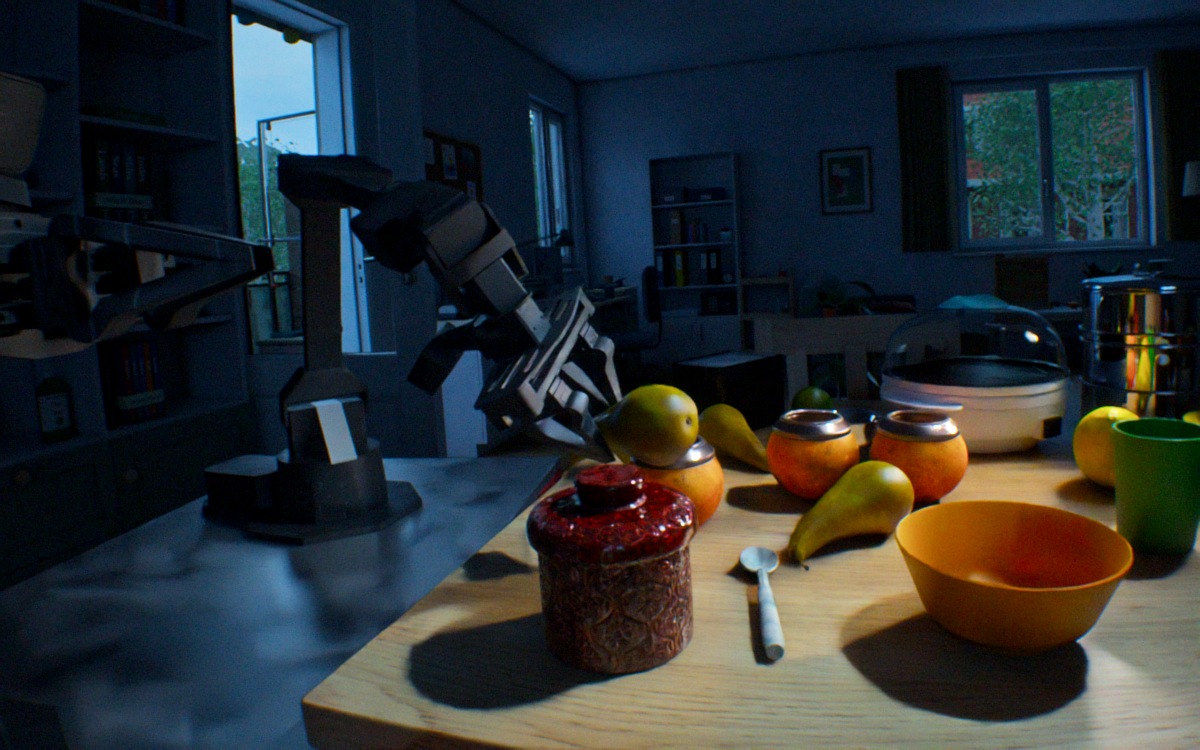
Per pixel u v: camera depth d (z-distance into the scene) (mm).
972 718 328
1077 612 346
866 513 545
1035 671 360
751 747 325
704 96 6107
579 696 376
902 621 431
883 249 5799
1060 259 5406
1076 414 908
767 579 479
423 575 651
